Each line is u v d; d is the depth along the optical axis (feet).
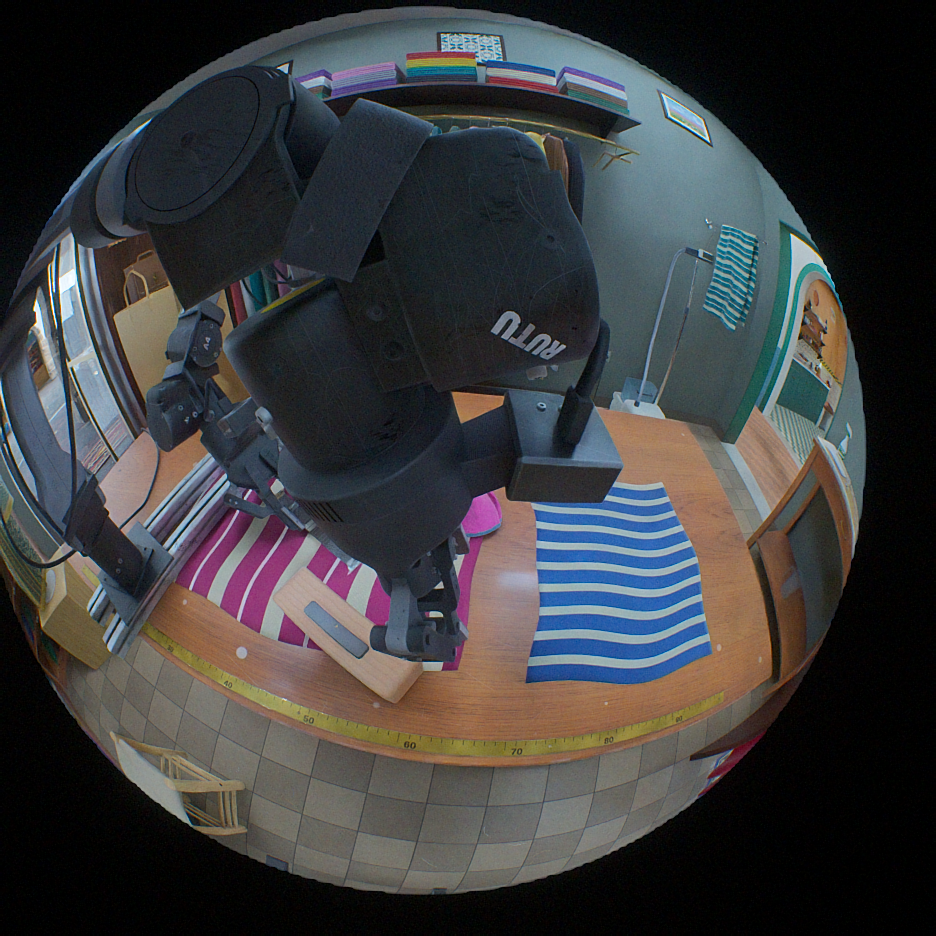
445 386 0.286
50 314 4.079
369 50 2.049
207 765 1.642
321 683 0.806
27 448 0.332
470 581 1.105
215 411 1.059
